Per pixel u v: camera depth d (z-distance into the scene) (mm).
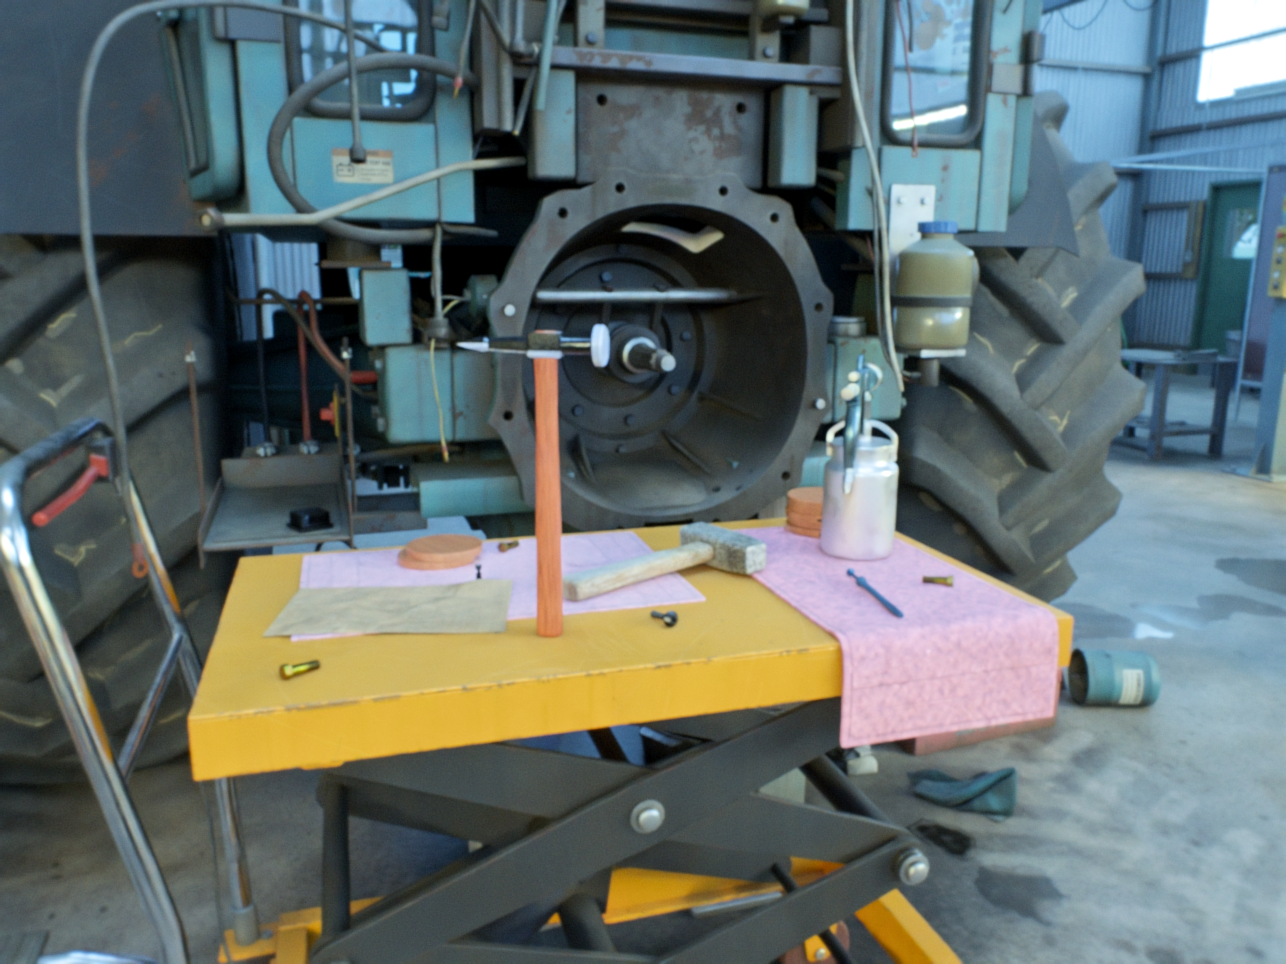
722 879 1596
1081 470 2327
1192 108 10990
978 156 1636
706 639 1042
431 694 916
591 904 1239
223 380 1776
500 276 2822
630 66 1382
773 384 1704
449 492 1539
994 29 1597
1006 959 1710
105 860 1980
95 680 1818
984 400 2144
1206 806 2201
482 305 1594
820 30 1474
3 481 844
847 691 1034
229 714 866
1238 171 9460
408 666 968
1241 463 6095
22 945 1115
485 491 1557
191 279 1717
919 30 1574
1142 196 11580
